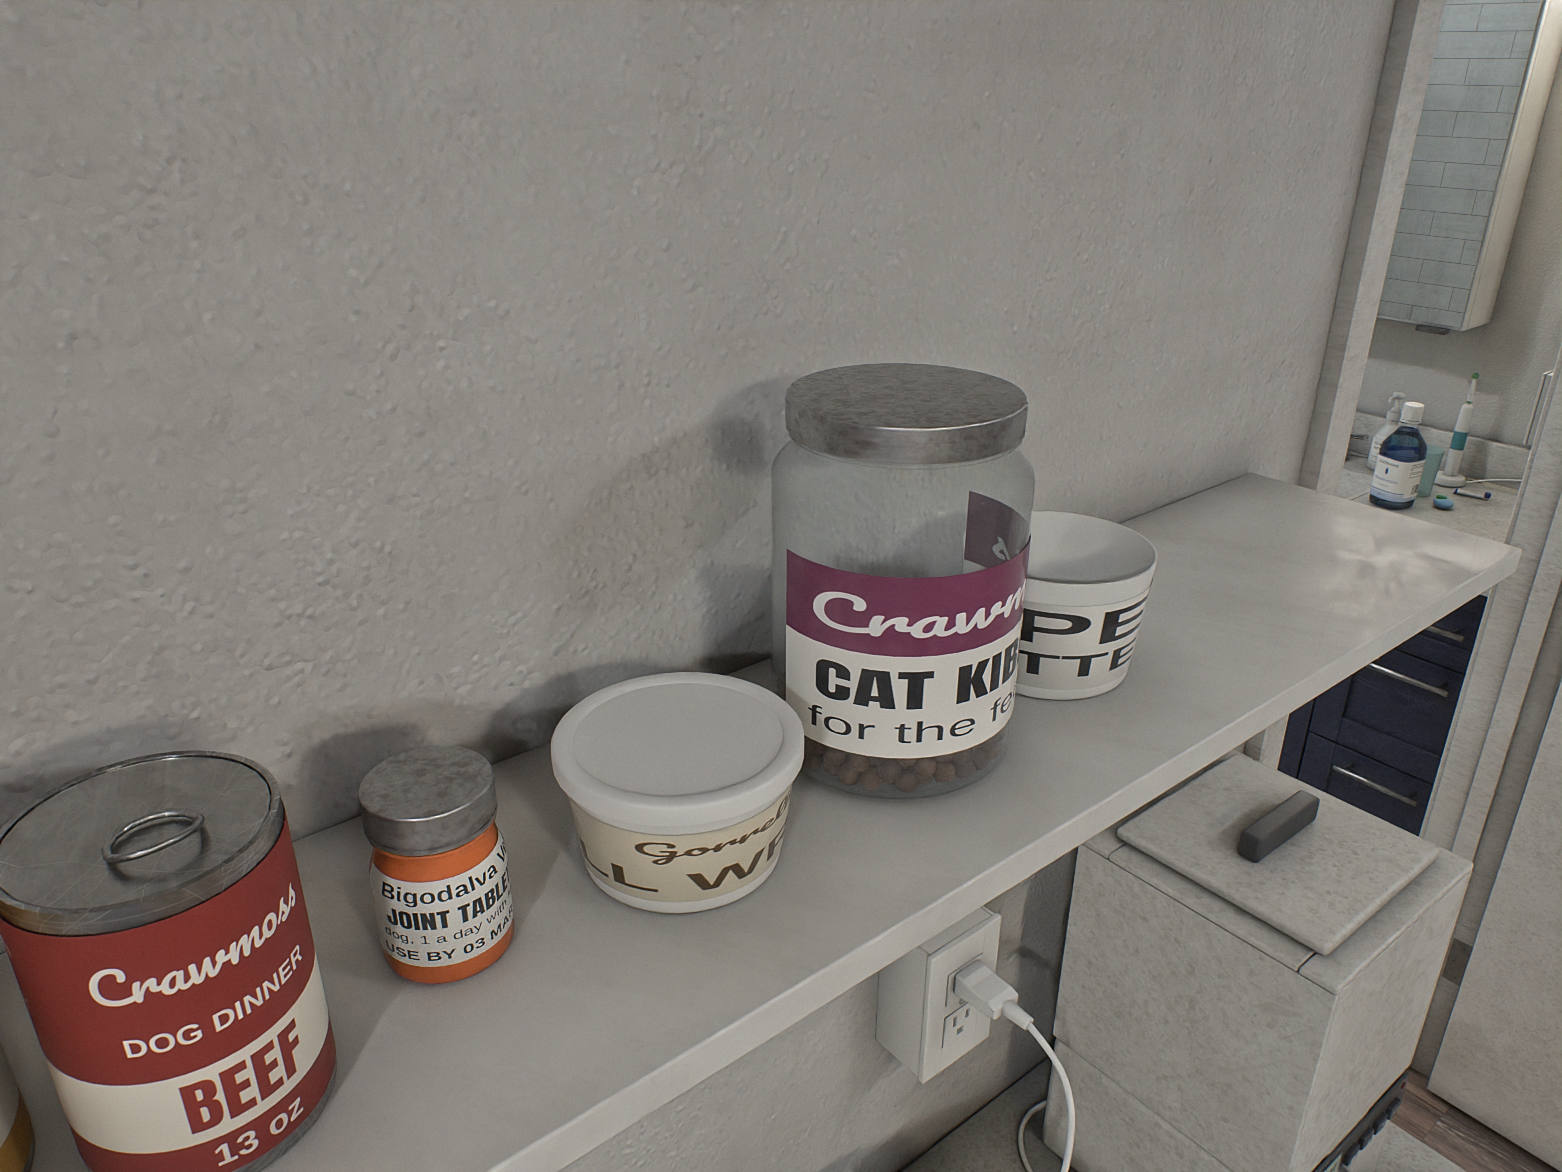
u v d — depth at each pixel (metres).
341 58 0.405
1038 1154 0.948
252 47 0.387
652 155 0.494
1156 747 0.557
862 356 0.612
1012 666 0.517
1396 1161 0.942
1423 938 0.776
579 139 0.471
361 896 0.458
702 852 0.431
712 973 0.420
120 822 0.326
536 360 0.492
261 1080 0.335
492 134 0.448
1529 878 1.847
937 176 0.603
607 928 0.442
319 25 0.397
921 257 0.615
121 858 0.305
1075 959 0.859
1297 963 0.708
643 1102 0.381
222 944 0.313
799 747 0.451
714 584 0.599
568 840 0.491
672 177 0.504
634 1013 0.403
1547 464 1.708
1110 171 0.691
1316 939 0.713
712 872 0.438
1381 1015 0.772
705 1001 0.408
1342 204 0.877
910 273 0.614
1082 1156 0.913
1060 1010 0.887
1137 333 0.763
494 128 0.447
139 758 0.354
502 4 0.434
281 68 0.394
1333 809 0.834
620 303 0.508
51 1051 0.317
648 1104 0.383
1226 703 0.594
